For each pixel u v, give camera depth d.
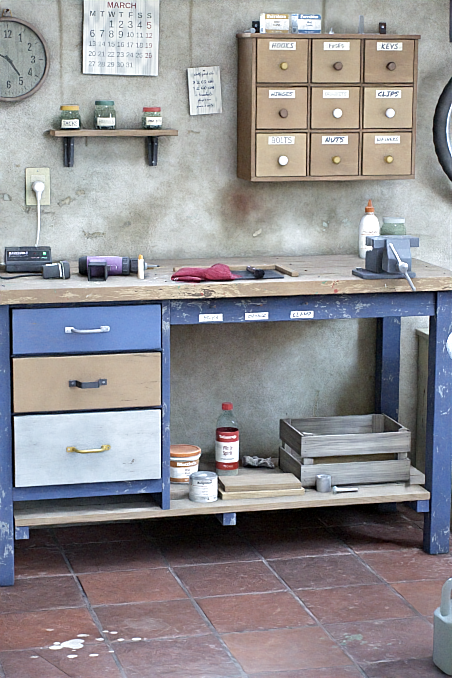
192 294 4.673
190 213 5.246
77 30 5.056
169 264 5.103
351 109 5.131
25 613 4.495
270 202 5.306
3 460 4.654
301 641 4.295
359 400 5.504
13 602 4.587
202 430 5.383
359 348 5.472
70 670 4.082
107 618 4.460
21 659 4.154
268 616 4.484
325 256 5.328
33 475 4.667
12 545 4.704
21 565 4.915
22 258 4.880
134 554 5.032
